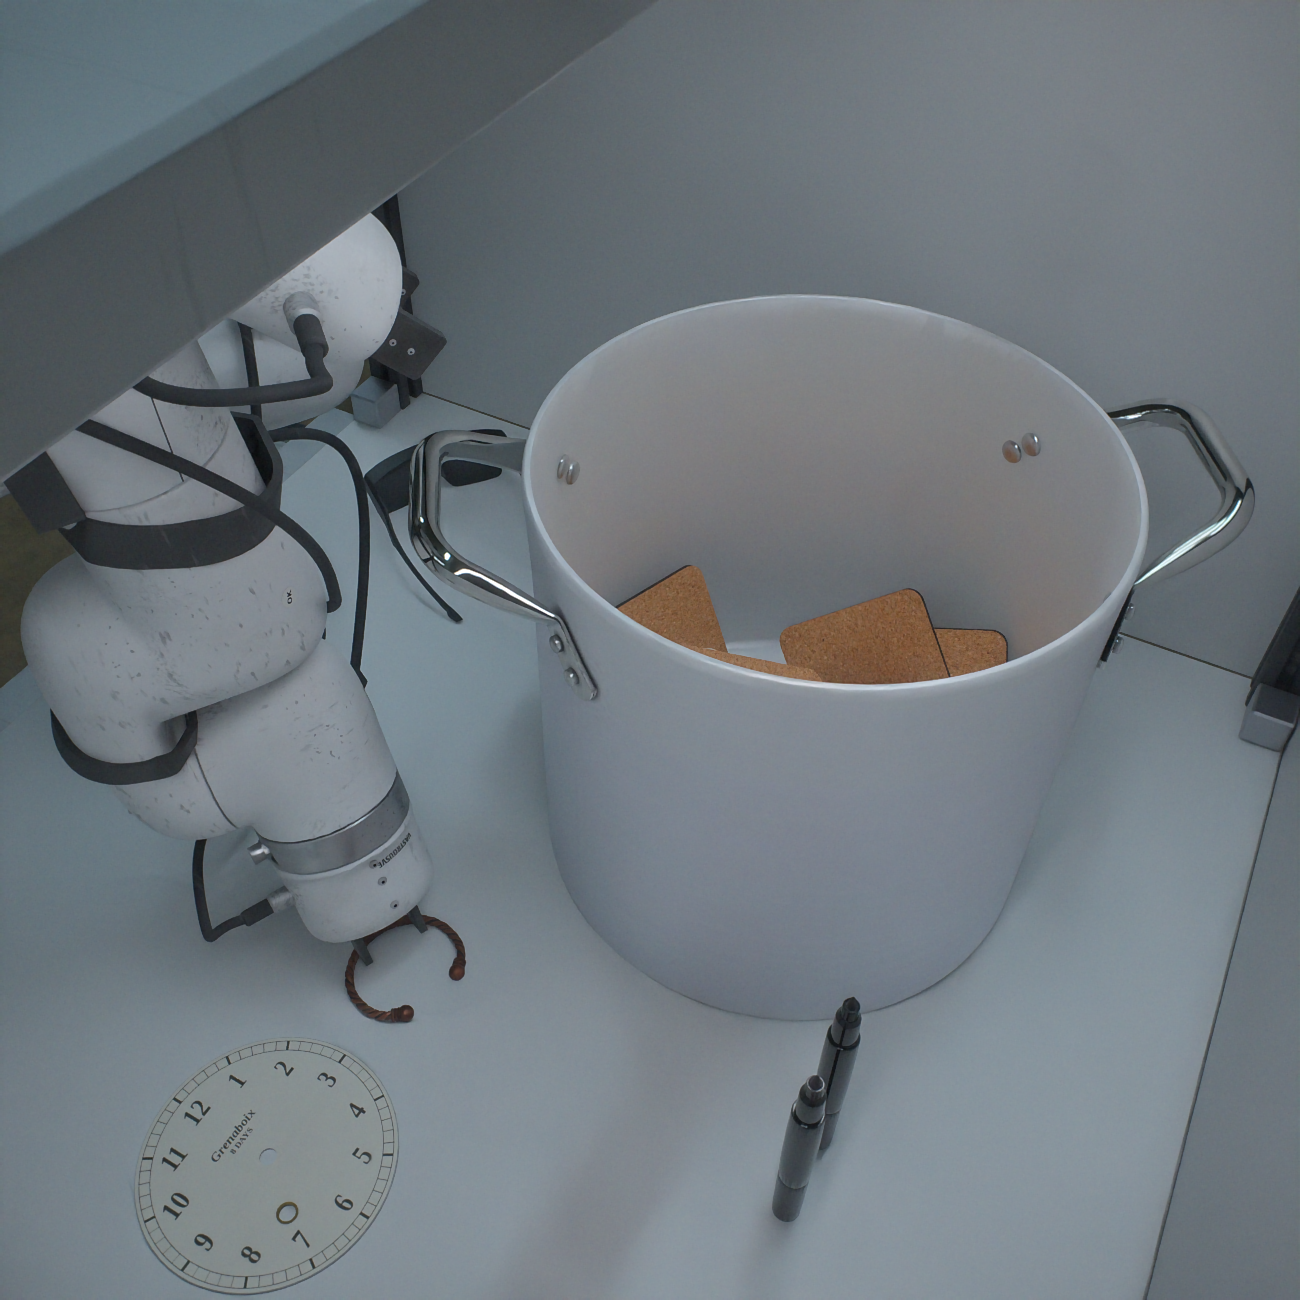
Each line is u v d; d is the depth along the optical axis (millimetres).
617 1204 653
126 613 539
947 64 732
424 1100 688
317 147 101
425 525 587
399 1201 652
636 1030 717
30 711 866
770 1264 635
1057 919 769
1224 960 752
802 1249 640
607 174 885
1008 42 709
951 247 802
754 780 573
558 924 762
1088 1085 699
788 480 807
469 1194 655
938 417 743
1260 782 841
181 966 739
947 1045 714
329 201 105
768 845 604
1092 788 835
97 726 564
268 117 96
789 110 794
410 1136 675
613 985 735
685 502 801
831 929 651
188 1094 687
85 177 84
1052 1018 726
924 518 794
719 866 627
